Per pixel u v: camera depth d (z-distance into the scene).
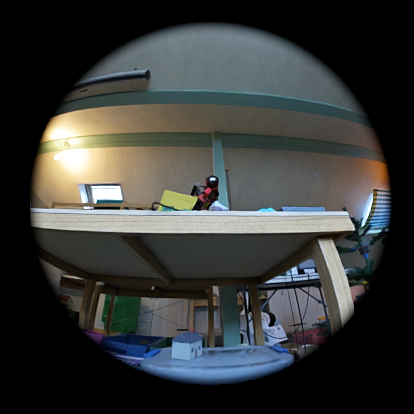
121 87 1.331
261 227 0.358
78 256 0.650
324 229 0.360
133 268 0.788
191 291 1.344
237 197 2.668
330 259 0.346
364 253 0.777
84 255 0.632
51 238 0.492
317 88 1.344
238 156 2.418
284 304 3.050
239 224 0.360
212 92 1.383
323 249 0.360
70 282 1.210
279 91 1.401
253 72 1.275
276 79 1.314
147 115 1.731
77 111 1.507
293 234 0.362
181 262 0.689
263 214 0.378
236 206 2.730
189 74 1.288
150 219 0.358
